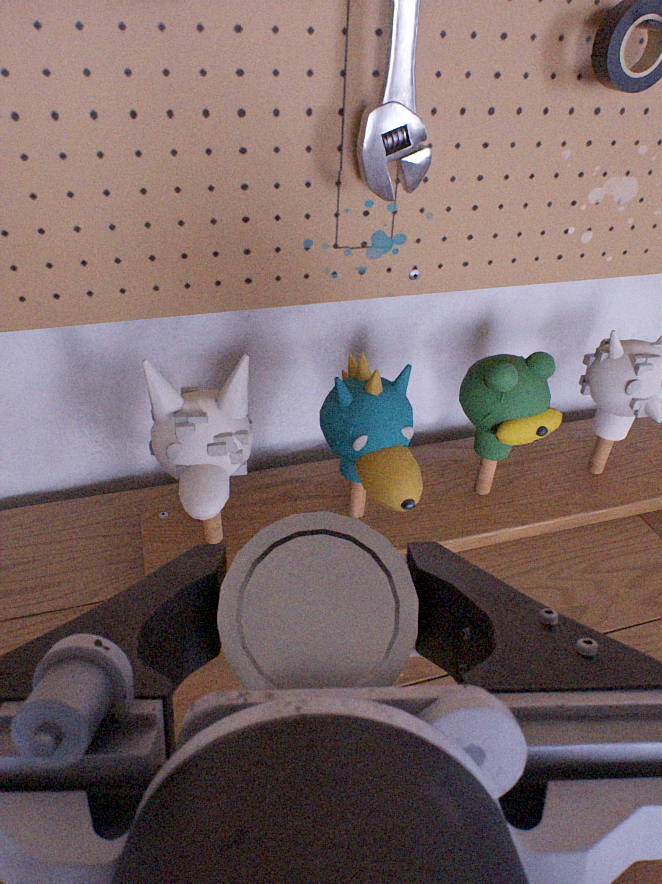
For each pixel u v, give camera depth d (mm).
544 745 102
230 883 58
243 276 523
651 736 104
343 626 167
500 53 478
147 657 142
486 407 517
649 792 98
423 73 470
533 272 605
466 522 571
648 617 514
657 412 541
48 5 384
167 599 151
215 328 570
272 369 613
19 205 444
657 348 557
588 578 546
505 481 621
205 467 443
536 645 129
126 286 500
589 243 604
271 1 416
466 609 152
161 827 72
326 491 599
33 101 410
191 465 447
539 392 512
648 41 471
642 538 589
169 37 412
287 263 528
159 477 649
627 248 621
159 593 154
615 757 103
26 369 541
